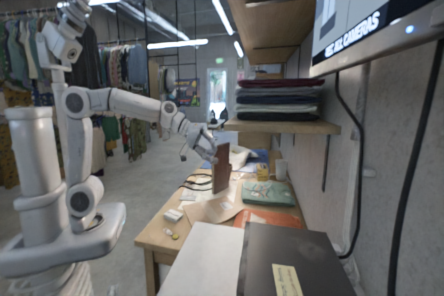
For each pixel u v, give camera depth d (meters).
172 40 11.166
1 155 3.030
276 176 1.408
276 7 0.705
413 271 0.308
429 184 0.285
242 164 1.643
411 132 0.319
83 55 2.568
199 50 10.859
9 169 3.111
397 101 0.352
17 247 0.766
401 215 0.170
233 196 1.184
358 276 0.412
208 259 0.513
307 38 1.055
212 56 10.728
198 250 0.544
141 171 4.182
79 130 0.760
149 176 3.913
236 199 1.151
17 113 0.688
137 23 9.406
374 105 0.418
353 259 0.438
